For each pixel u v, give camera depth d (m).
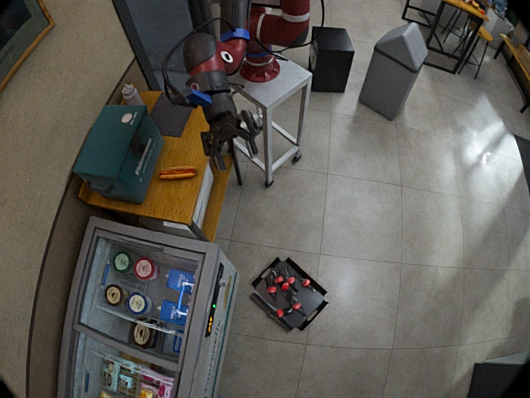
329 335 1.591
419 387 1.362
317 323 1.628
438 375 1.375
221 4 0.668
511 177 1.953
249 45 1.118
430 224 1.839
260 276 1.736
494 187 1.923
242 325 1.647
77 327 0.887
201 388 0.963
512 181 1.935
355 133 2.180
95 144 0.868
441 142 2.127
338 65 2.064
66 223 0.945
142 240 1.048
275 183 2.029
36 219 0.769
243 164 2.103
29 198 0.726
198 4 1.830
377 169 2.040
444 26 2.946
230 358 1.560
